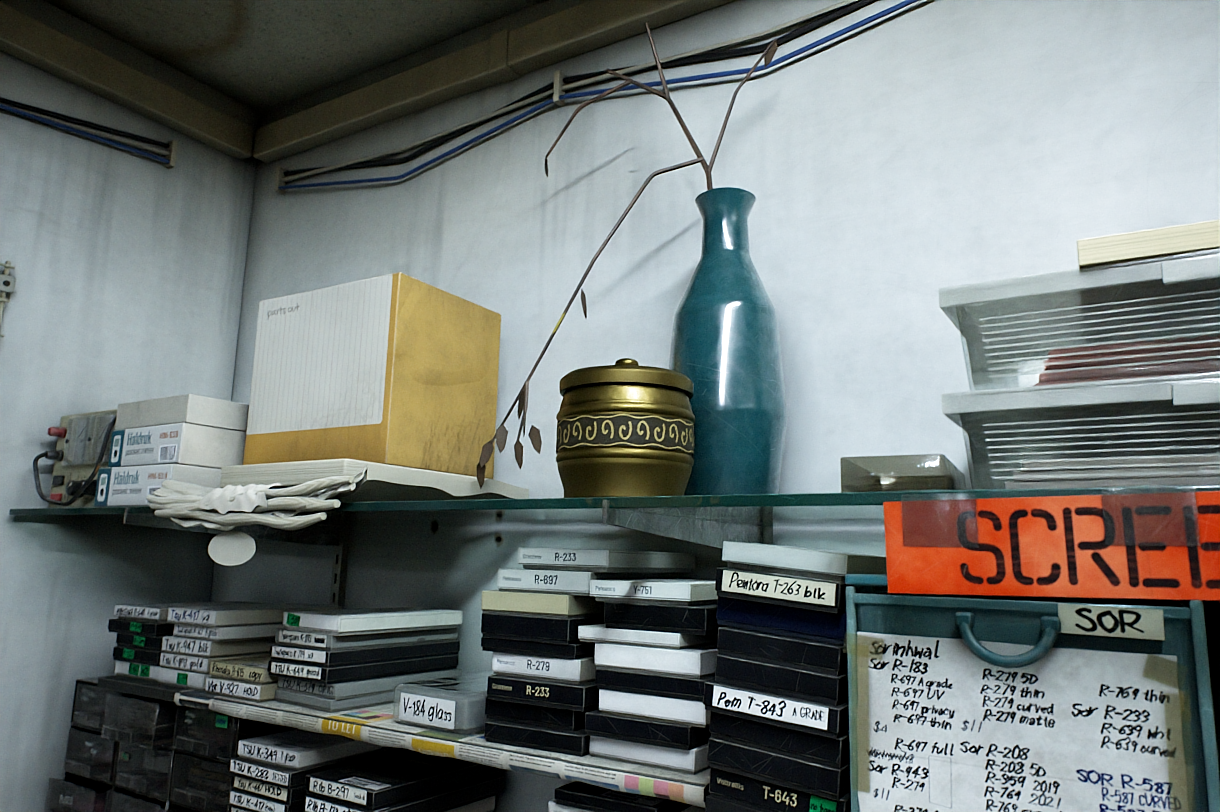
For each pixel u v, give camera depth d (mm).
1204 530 411
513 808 949
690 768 637
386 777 844
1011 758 484
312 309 935
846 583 550
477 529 1043
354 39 1227
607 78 1042
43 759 1087
